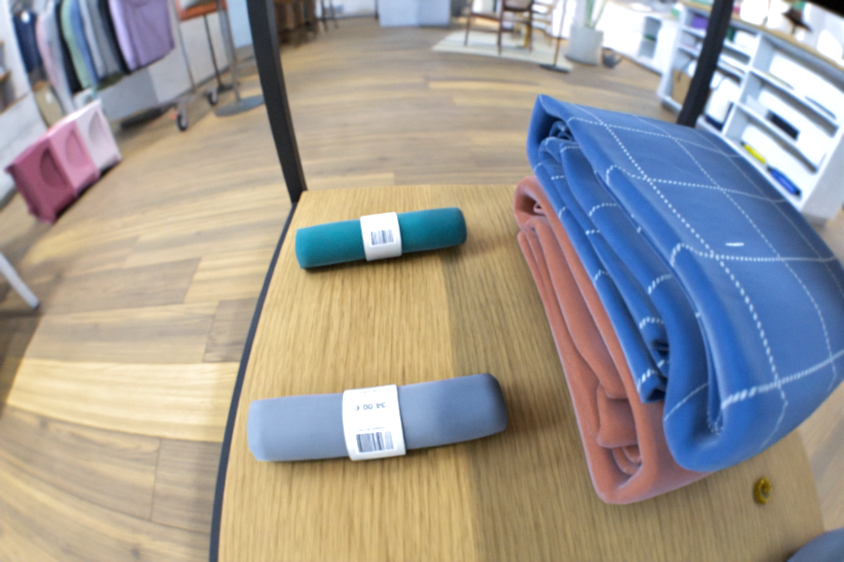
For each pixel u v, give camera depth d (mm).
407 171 1008
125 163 1229
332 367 322
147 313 614
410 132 1222
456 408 248
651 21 3257
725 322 119
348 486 244
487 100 1547
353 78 1860
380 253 402
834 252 893
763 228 189
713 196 216
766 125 1210
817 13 867
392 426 238
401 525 224
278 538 206
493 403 252
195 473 403
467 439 253
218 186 977
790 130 958
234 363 551
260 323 355
